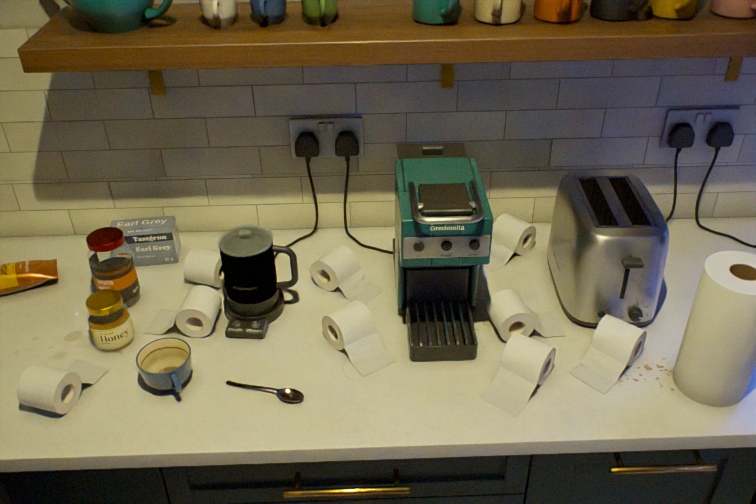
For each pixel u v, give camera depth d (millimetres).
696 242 1544
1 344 1302
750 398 1174
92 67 1152
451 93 1437
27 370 1151
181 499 1219
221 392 1198
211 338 1309
